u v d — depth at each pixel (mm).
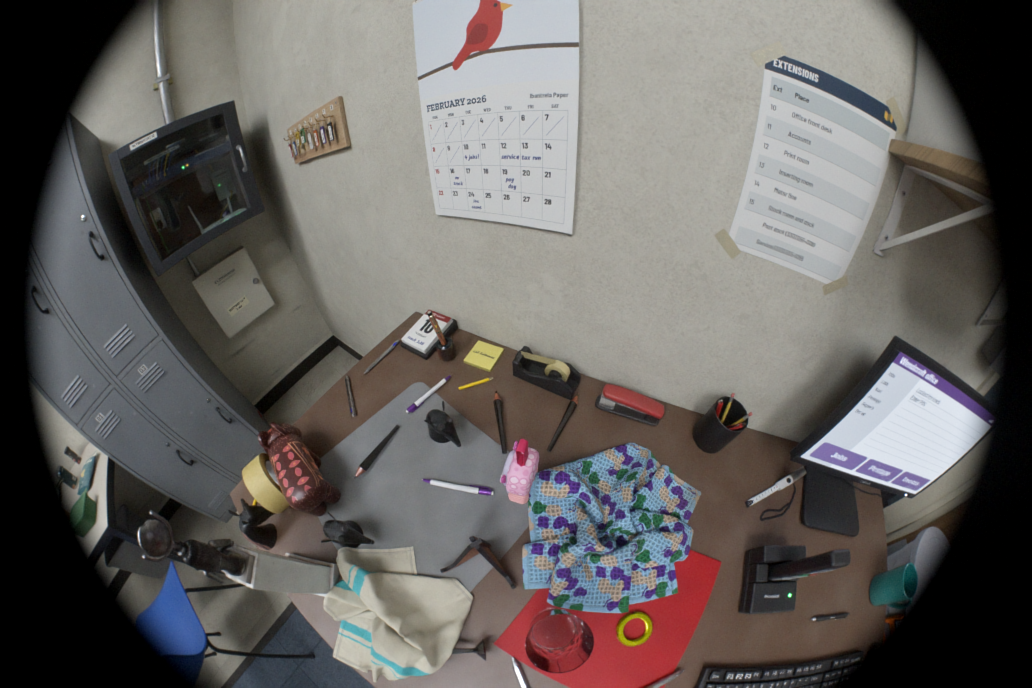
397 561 310
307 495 307
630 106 274
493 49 285
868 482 182
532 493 384
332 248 911
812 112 147
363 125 487
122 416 275
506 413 550
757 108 190
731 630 162
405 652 169
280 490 314
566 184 378
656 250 379
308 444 465
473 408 561
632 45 219
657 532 315
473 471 449
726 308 364
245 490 345
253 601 425
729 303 357
